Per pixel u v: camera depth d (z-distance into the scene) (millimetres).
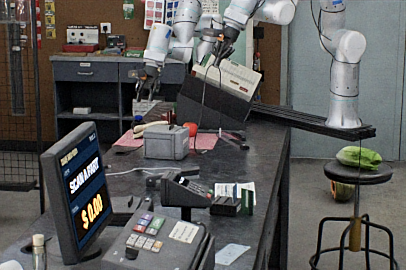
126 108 7032
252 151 3572
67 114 7000
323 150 7229
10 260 2401
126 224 2176
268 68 7026
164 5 6982
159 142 3431
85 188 2093
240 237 2576
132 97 7232
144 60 3897
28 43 7304
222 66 4115
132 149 3609
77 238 1990
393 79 7000
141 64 6729
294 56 7086
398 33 6910
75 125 7389
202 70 3750
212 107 3906
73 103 7346
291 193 6326
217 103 3852
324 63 7060
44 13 7213
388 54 6961
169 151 3427
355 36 3693
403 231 5527
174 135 3409
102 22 7159
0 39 7336
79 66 6813
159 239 2126
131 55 6744
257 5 3530
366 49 6979
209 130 3928
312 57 7064
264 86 7066
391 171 4219
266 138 3793
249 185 3093
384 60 6977
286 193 4520
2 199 6200
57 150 1951
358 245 4353
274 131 3924
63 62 6827
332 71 3778
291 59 7095
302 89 7138
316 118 4025
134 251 1979
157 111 4360
